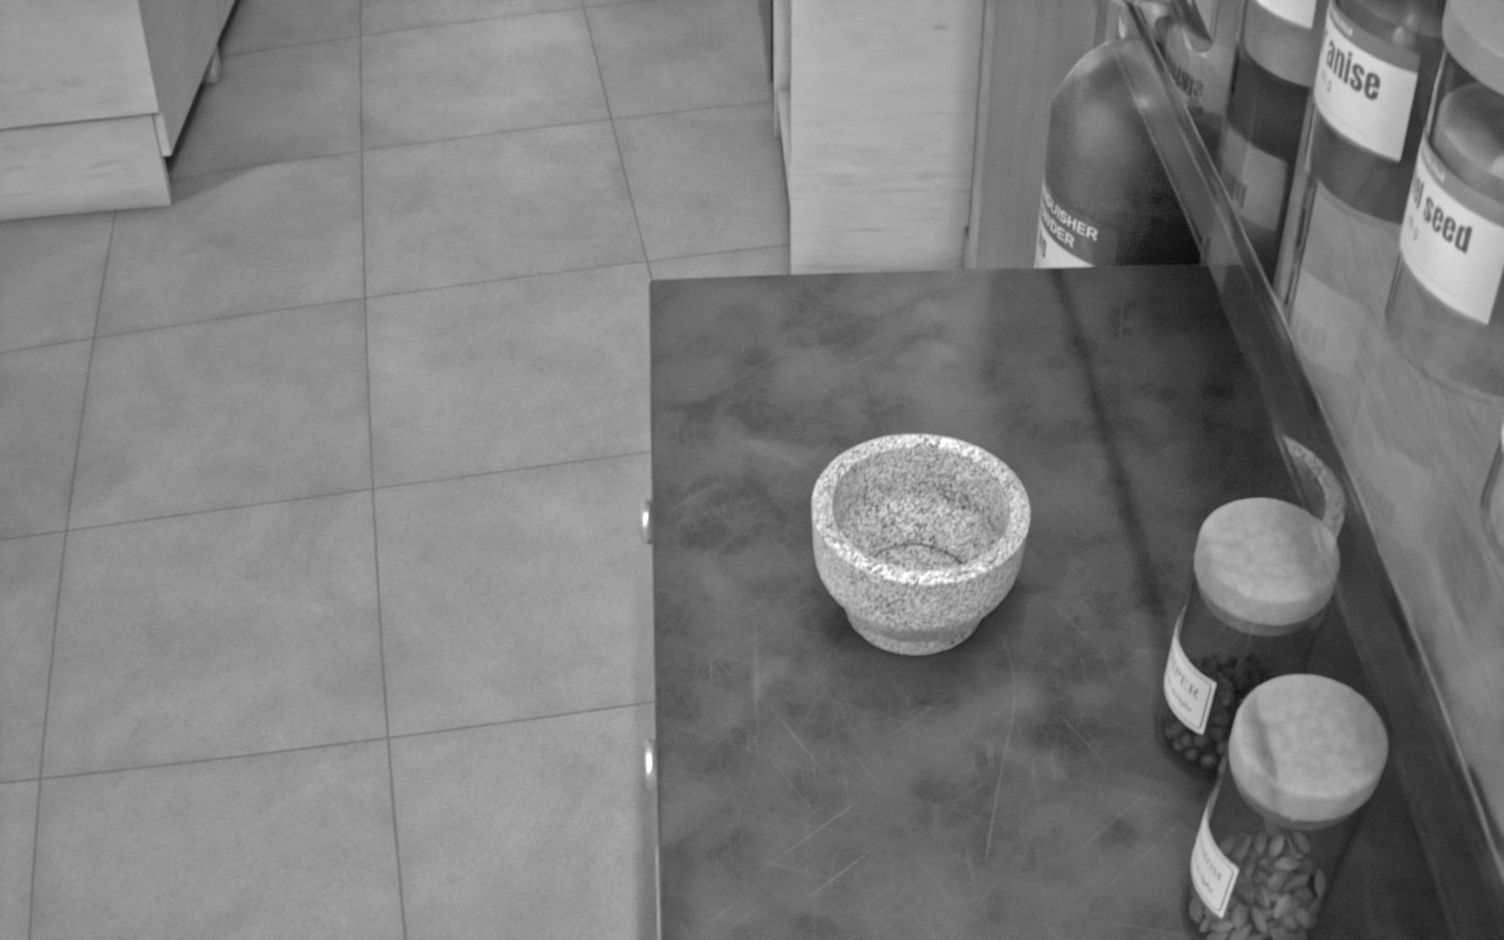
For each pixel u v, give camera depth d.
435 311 2.757
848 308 1.253
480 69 3.326
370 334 2.716
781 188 3.003
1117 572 1.060
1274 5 0.758
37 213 2.987
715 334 1.232
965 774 0.949
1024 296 1.264
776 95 3.066
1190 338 1.229
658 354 1.216
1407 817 0.917
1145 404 1.176
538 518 2.411
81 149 2.909
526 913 1.939
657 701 0.990
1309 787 0.757
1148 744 0.962
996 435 1.153
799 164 2.679
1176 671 0.918
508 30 3.442
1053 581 1.055
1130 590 1.049
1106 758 0.955
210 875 1.966
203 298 2.795
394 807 2.048
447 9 3.519
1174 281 1.279
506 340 2.700
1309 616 0.857
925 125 2.643
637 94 3.243
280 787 2.066
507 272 2.831
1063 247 1.359
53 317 2.767
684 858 0.909
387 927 1.921
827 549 0.971
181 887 1.952
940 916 0.881
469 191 3.008
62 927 1.901
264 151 3.126
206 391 2.619
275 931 1.912
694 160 3.071
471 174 3.048
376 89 3.280
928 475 1.038
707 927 0.877
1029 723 0.975
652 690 2.185
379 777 2.081
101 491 2.454
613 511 2.421
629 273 2.825
